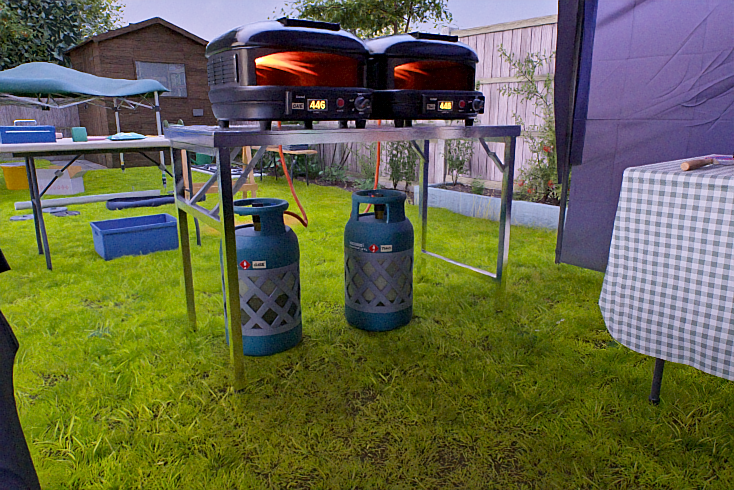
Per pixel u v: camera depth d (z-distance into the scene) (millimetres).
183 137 1720
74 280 2733
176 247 3433
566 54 2769
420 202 2692
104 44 7809
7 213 4542
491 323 2194
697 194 1372
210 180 1892
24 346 2001
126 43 7989
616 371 1779
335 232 3943
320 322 2216
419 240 2743
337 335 2079
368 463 1355
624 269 1563
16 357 1904
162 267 3027
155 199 4978
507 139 2153
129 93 5648
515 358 1900
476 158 5096
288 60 1977
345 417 1552
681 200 1404
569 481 1283
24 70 5586
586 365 1825
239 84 1660
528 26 4402
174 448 1399
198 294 2613
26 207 4787
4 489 232
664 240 1454
